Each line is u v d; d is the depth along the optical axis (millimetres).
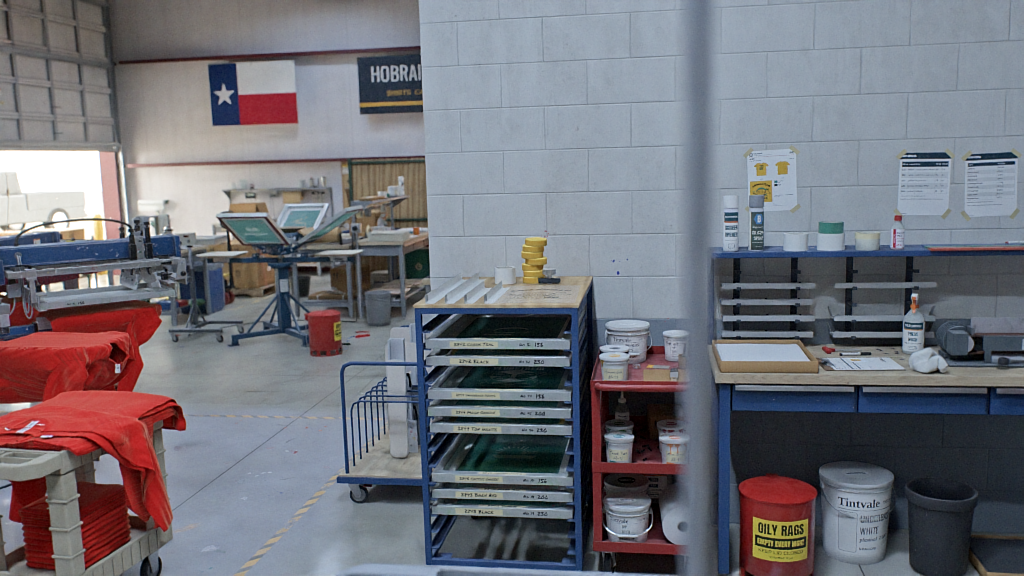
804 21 3990
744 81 4067
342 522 4525
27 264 5490
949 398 3568
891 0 3922
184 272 5842
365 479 4683
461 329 3990
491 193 4324
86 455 3417
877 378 3570
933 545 3726
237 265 12372
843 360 3815
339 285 11144
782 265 4161
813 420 4245
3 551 3498
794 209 4115
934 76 3940
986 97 3920
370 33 14424
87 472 3950
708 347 644
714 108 4105
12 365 4610
